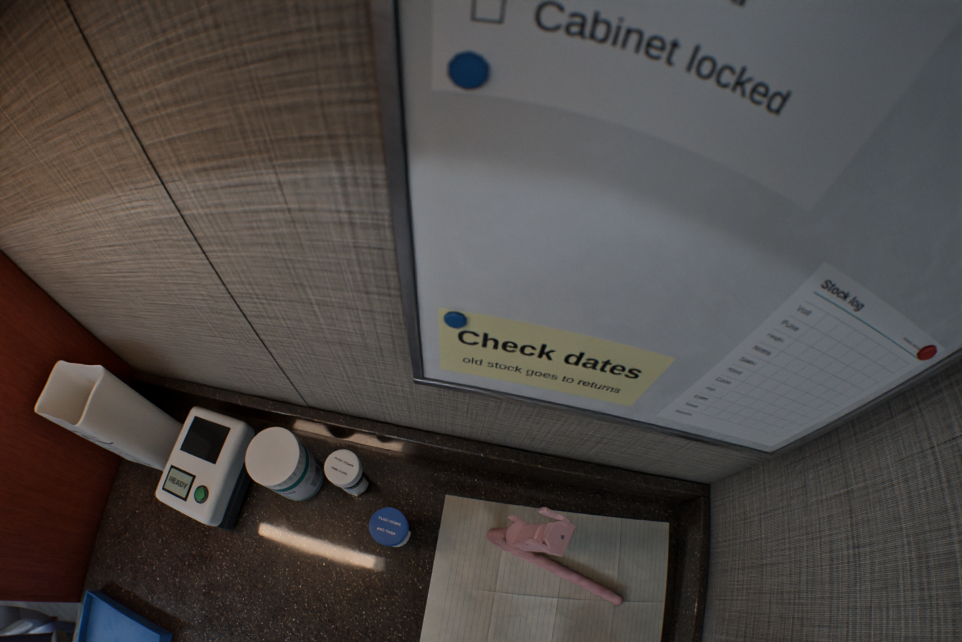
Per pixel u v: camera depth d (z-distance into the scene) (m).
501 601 0.427
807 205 0.089
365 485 0.462
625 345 0.212
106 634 0.355
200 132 0.126
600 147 0.107
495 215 0.151
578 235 0.149
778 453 0.276
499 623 0.415
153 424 0.419
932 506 0.116
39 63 0.064
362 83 0.106
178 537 0.442
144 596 0.401
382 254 0.202
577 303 0.191
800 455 0.271
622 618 0.413
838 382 0.167
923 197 0.055
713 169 0.097
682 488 0.427
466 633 0.410
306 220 0.183
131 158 0.134
